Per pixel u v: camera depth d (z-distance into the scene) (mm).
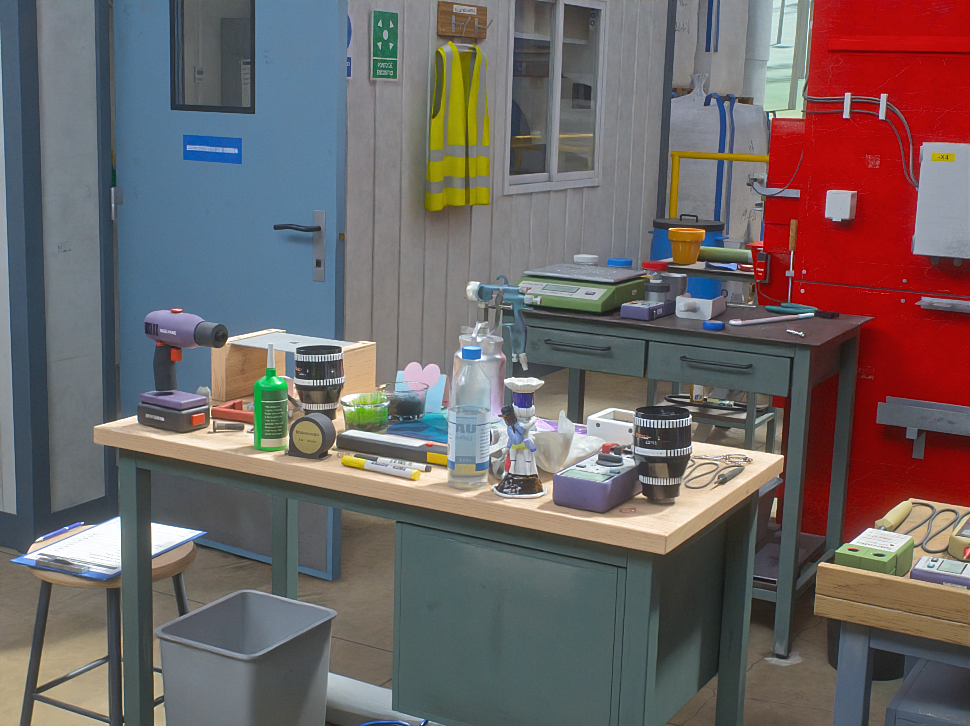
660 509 2097
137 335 4477
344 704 2785
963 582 1845
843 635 1898
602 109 7540
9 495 4374
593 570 2084
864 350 4062
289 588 2949
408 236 6025
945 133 3862
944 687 2002
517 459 2147
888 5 3883
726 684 2483
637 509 2093
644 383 7200
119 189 4423
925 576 1867
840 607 1862
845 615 1861
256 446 2362
